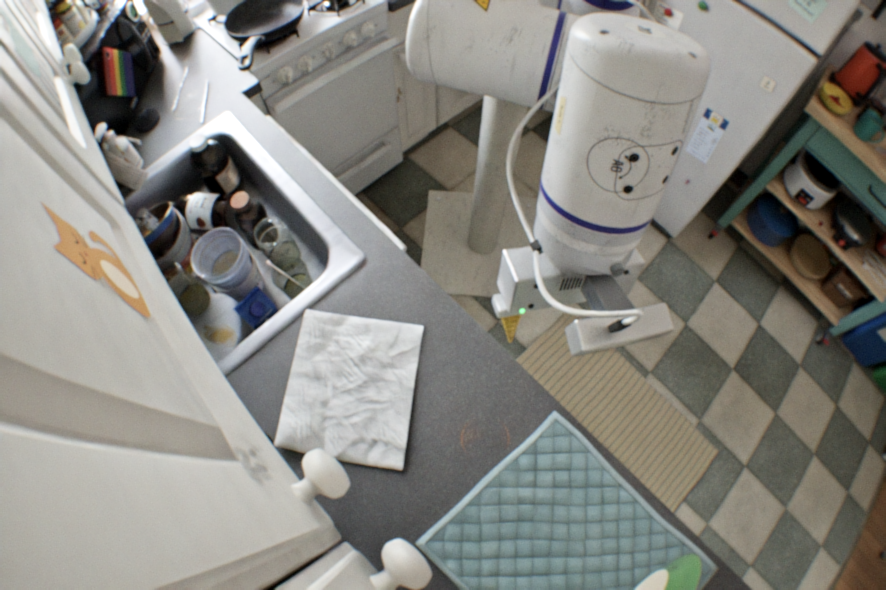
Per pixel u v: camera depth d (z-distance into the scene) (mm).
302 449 698
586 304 1805
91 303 172
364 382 751
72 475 87
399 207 2001
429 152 2141
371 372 758
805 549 1322
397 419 727
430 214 1971
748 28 984
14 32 282
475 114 2257
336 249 867
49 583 55
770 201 1681
